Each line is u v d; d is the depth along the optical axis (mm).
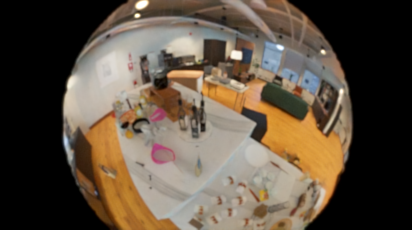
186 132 812
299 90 4021
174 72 2974
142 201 1045
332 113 1582
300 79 3950
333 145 1684
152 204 391
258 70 5694
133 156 609
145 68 2563
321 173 1130
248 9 1049
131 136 702
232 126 907
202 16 2897
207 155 682
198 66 3997
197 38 3630
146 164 583
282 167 792
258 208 517
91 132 1829
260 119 1783
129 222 607
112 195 878
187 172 581
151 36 2271
